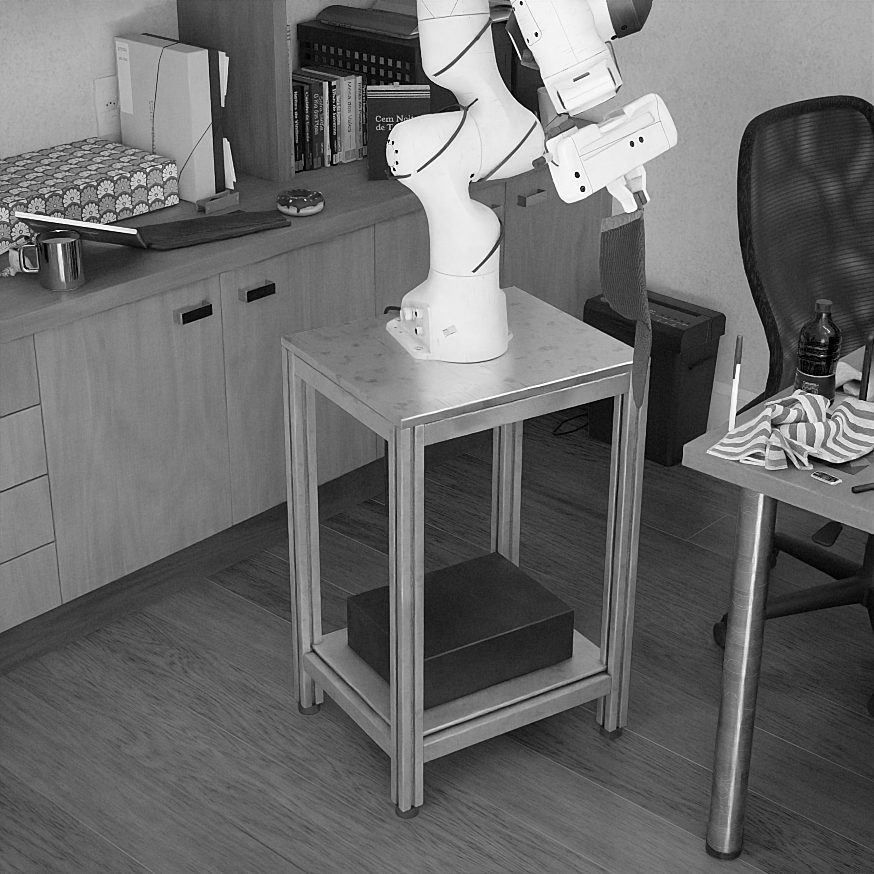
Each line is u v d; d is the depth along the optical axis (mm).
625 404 2659
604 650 2876
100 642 3220
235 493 3363
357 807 2760
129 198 3281
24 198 3100
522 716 2789
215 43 3524
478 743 2926
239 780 2825
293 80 3573
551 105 3874
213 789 2802
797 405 2336
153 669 3134
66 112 3442
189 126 3325
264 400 3346
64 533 3051
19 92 3343
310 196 3324
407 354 2641
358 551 3556
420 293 2644
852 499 2184
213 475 3300
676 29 3786
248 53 3463
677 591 3410
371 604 2874
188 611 3327
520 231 3821
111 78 3492
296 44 3870
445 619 2831
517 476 3055
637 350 2144
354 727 2967
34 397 2907
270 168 3530
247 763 2868
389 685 2825
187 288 3101
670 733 2956
